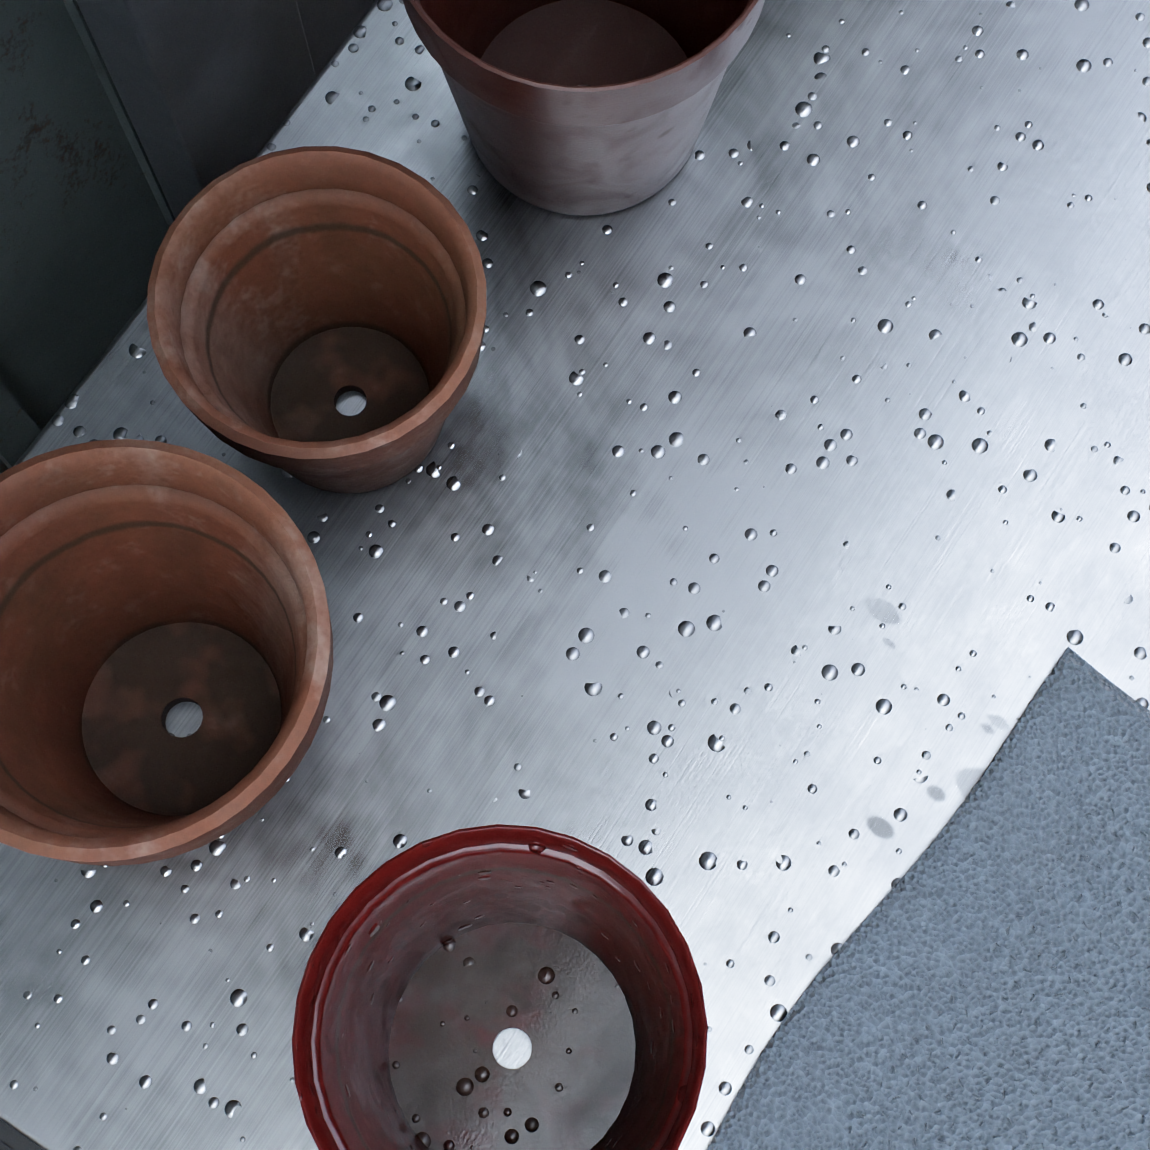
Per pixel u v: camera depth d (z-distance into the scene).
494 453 0.735
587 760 0.703
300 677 0.616
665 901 0.689
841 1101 0.669
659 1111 0.602
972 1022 0.676
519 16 0.778
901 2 0.786
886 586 0.721
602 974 0.677
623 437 0.737
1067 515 0.728
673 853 0.694
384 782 0.701
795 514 0.728
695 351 0.746
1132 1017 0.677
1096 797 0.696
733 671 0.712
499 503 0.730
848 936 0.686
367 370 0.738
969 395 0.741
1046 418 0.739
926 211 0.762
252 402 0.712
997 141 0.770
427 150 0.769
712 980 0.682
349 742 0.705
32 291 0.972
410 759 0.703
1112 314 0.750
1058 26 0.783
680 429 0.738
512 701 0.709
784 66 0.779
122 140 0.967
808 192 0.764
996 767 0.698
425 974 0.677
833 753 0.704
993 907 0.686
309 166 0.663
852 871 0.692
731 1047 0.676
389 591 0.720
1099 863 0.691
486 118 0.692
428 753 0.704
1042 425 0.738
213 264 0.672
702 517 0.728
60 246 0.971
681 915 0.688
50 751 0.668
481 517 0.728
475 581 0.721
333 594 0.720
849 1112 0.668
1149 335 0.748
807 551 0.725
